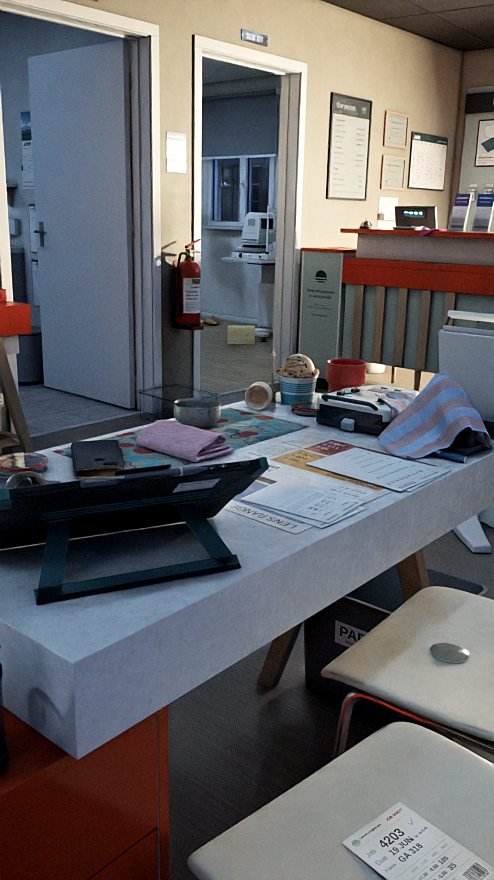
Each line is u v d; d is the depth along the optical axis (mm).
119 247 4496
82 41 4610
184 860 1441
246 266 8483
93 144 4474
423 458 1351
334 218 5611
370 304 5010
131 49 4191
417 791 989
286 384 1705
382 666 1259
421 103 6165
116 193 4424
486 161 6494
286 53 4897
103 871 831
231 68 7472
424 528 1238
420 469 1284
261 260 7074
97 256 4643
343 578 1070
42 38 4847
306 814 947
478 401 1514
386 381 5724
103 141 4413
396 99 5896
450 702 1170
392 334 4945
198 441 1306
